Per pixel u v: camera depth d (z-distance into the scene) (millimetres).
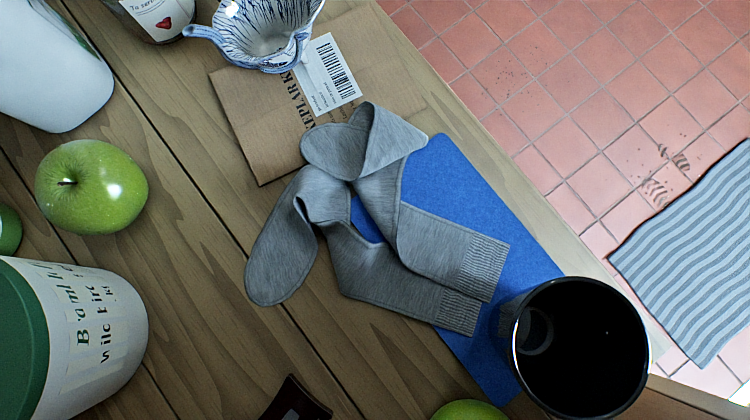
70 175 324
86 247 376
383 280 367
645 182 1267
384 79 398
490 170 388
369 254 348
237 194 384
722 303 1202
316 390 356
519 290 334
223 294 369
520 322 354
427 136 384
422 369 359
